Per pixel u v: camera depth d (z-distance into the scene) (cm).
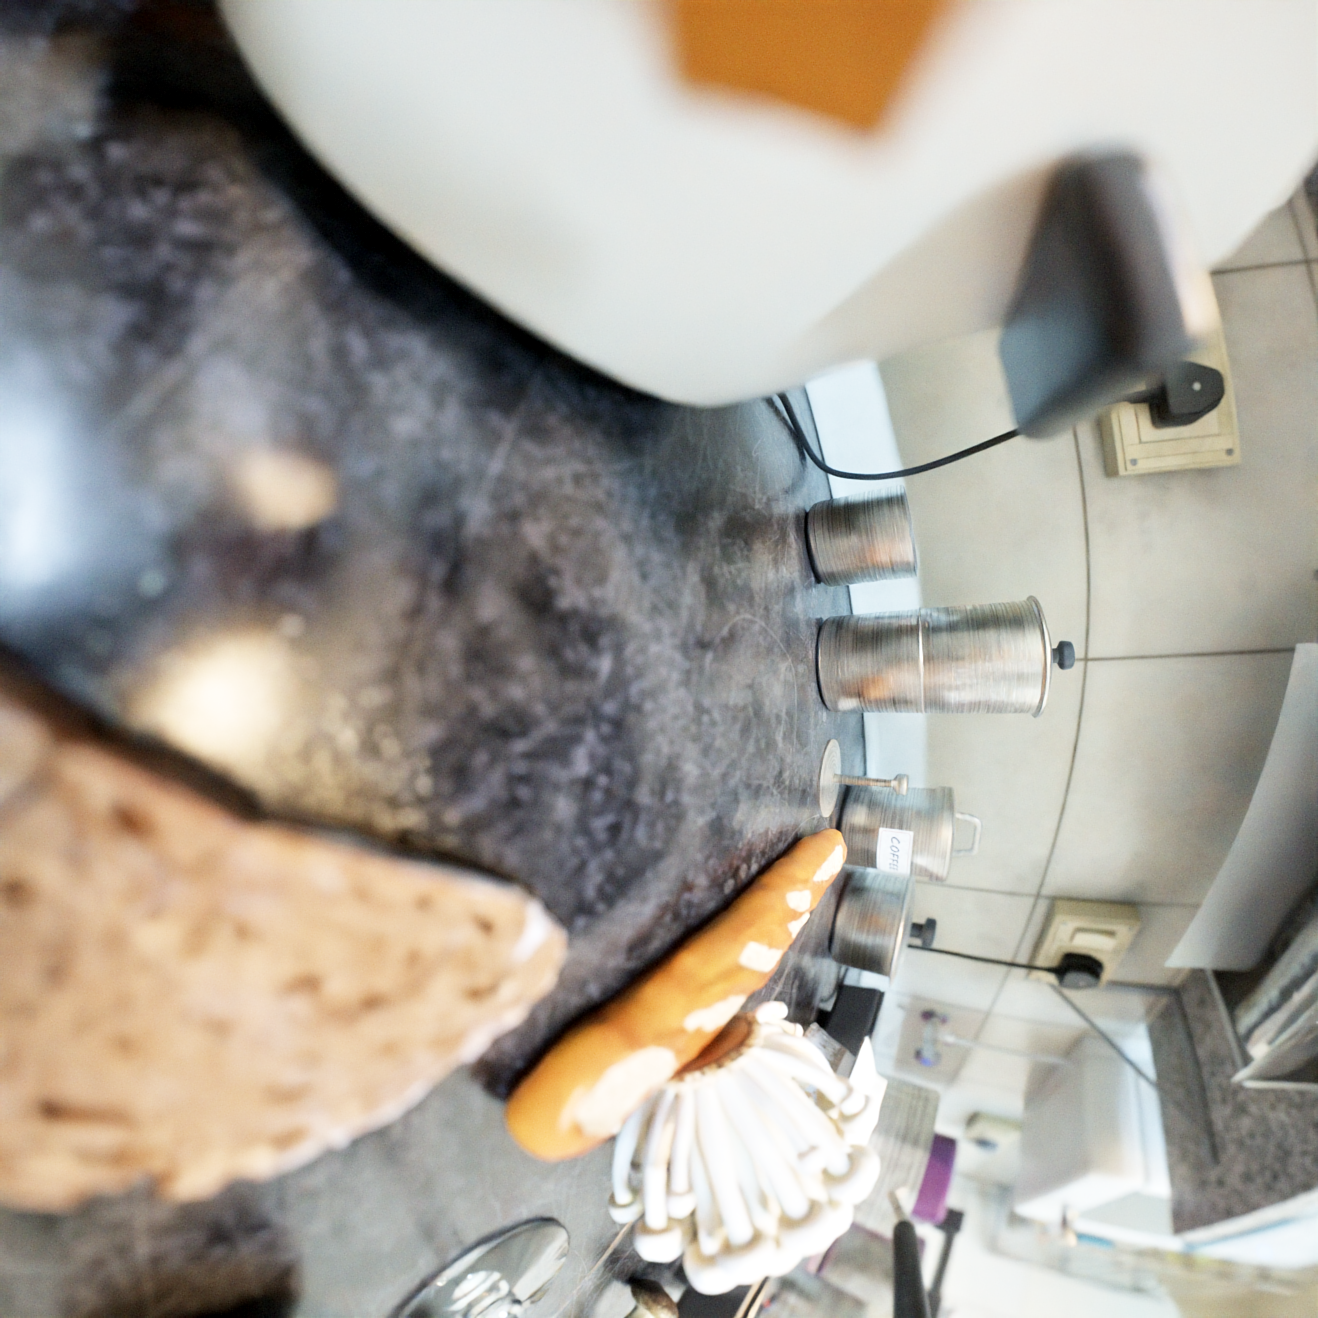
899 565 22.9
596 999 9.8
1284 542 10.9
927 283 5.0
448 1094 5.9
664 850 12.8
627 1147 8.2
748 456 19.7
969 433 24.8
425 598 7.3
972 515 27.0
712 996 10.6
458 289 7.3
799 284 5.5
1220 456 11.9
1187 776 19.2
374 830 6.1
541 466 9.6
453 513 7.7
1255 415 10.1
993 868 33.8
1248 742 15.1
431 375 7.0
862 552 23.6
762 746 19.0
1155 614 19.3
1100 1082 21.5
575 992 9.3
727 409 18.2
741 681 17.5
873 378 27.7
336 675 5.8
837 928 30.9
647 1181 6.6
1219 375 9.5
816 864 19.5
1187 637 17.9
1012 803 31.1
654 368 8.4
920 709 22.9
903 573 23.5
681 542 14.3
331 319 5.2
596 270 5.3
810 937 26.3
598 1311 6.4
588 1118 6.6
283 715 5.1
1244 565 13.6
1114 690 22.9
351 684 6.1
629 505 12.2
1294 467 9.1
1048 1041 31.9
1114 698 23.0
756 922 13.9
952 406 24.8
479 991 6.0
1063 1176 16.6
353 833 5.8
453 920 5.8
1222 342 9.3
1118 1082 20.1
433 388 7.1
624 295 5.9
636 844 11.7
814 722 25.7
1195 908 18.8
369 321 5.8
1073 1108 22.3
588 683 10.6
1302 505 9.3
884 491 22.8
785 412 25.7
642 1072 8.3
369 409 6.1
